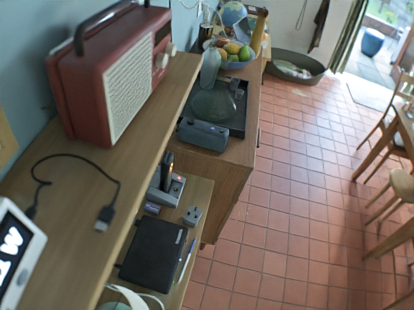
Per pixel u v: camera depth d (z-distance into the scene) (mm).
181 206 805
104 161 351
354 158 2068
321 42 2793
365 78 3171
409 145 1240
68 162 347
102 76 272
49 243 268
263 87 2716
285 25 2821
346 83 2971
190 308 1271
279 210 1703
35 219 286
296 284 1351
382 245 1257
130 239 724
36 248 251
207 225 1243
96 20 279
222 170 922
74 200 308
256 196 1778
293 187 1838
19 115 331
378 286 1283
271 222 1640
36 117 369
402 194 1264
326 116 2452
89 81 273
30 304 220
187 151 901
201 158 911
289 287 1341
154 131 395
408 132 1215
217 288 1350
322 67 2824
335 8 2435
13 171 331
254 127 994
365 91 2896
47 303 223
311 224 1628
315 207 1721
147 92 418
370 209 1703
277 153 2065
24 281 226
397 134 1587
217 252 1497
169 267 641
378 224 1608
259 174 1911
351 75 3155
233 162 871
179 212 791
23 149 357
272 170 1942
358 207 1717
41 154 354
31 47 314
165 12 393
